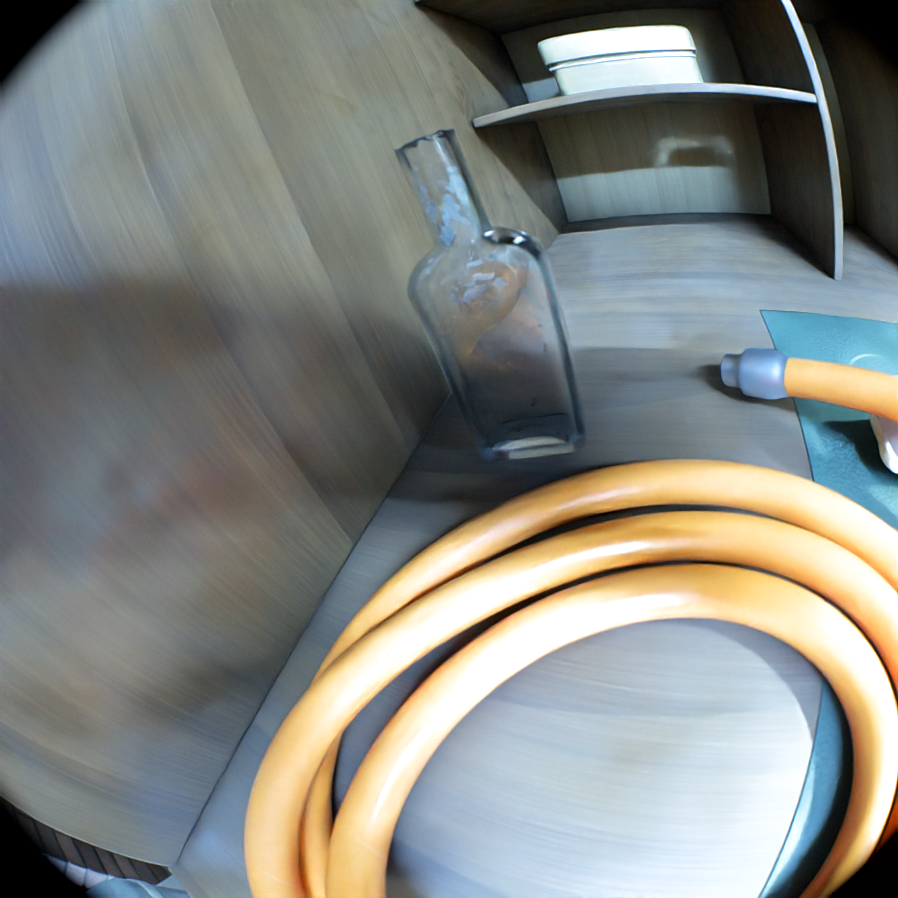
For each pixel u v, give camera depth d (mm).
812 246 192
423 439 188
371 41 125
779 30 73
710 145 262
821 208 154
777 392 112
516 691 93
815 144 122
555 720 83
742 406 133
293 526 125
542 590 107
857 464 91
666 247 270
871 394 74
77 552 62
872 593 54
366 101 133
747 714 63
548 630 91
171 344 86
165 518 86
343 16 105
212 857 58
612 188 349
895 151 88
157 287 79
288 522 123
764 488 93
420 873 57
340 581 142
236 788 83
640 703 78
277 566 119
